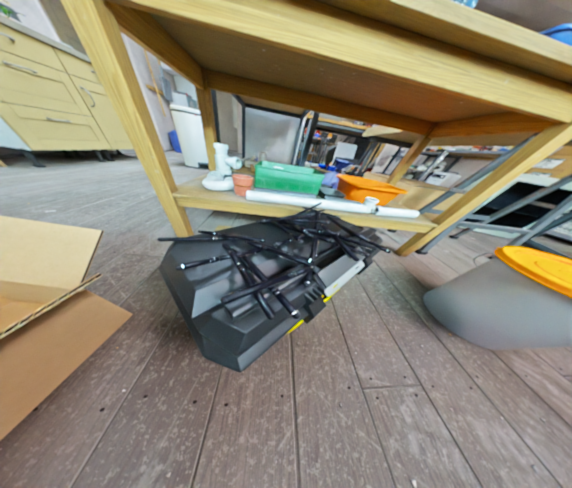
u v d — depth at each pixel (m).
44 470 0.185
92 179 1.035
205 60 0.486
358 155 4.072
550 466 0.247
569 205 0.676
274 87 0.589
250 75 0.537
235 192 0.545
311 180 0.655
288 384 0.285
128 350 0.293
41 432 0.206
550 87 0.316
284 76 0.500
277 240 0.295
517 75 0.301
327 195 0.652
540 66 0.283
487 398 0.316
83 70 1.149
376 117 0.669
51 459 0.191
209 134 0.689
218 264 0.216
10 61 0.846
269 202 0.535
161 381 0.264
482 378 0.344
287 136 1.481
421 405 0.289
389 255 0.757
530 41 0.247
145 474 0.192
